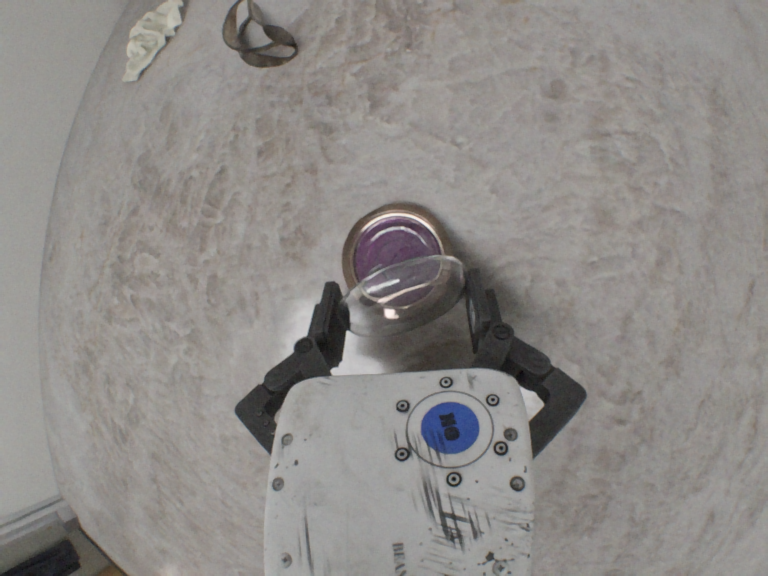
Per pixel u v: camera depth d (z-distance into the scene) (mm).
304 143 244
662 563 168
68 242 339
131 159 300
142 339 292
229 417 264
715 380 167
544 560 199
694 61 160
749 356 158
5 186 271
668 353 180
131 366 299
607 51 183
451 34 214
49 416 378
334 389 130
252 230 255
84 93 349
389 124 227
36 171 317
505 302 210
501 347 139
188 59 281
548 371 133
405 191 225
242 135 259
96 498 347
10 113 238
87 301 323
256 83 256
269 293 251
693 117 167
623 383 189
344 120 235
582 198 196
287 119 248
